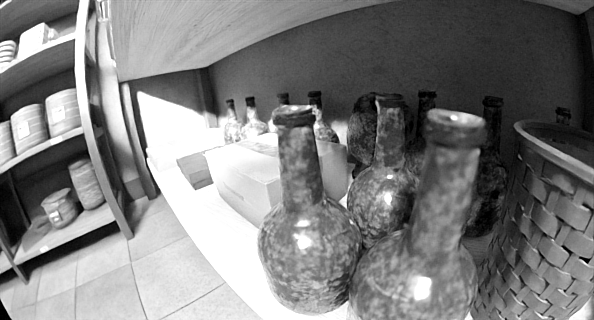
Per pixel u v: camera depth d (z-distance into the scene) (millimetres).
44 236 297
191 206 449
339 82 598
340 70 582
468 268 96
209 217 403
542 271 55
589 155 66
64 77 490
